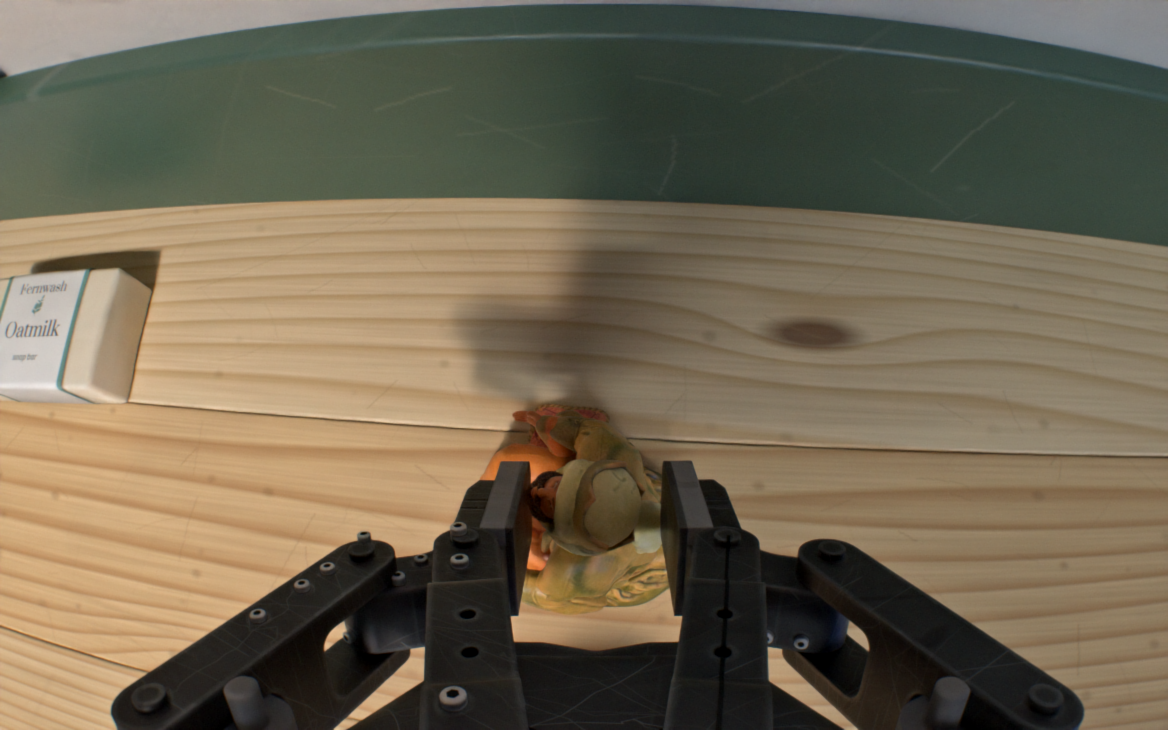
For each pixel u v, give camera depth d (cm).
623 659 9.5
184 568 24.0
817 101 19.9
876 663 9.9
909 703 8.9
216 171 26.1
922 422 23.4
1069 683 19.8
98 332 24.7
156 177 26.6
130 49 20.5
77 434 26.3
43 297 25.5
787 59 18.3
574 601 17.5
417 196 27.7
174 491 25.1
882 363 24.2
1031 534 21.7
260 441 25.4
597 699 8.6
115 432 26.1
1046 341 23.9
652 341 25.3
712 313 25.4
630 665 9.3
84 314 25.0
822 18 17.9
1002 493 22.3
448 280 26.8
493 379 25.3
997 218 24.7
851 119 20.5
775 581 11.9
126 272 28.6
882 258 25.5
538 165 25.0
